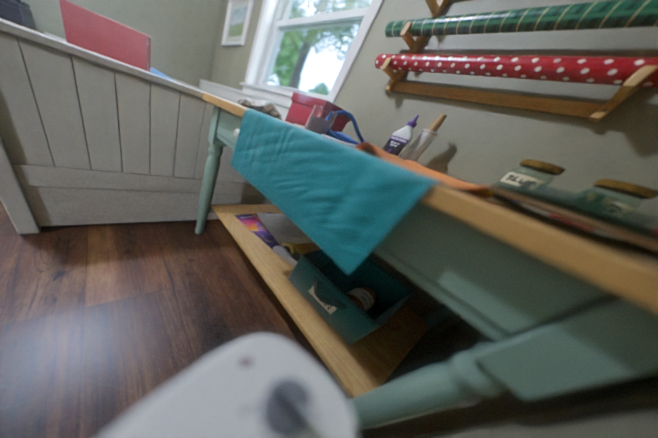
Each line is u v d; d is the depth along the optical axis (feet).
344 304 1.674
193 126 2.470
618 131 1.480
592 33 1.523
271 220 3.268
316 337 1.689
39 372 1.419
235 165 1.717
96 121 2.000
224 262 2.939
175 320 2.017
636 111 1.423
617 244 0.617
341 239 0.962
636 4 1.217
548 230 0.510
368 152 1.128
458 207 0.639
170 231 3.152
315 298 1.910
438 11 2.128
